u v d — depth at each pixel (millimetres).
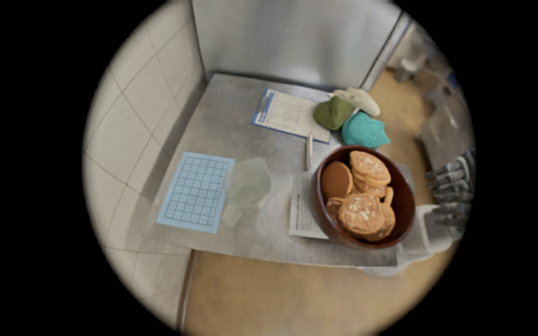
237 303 1058
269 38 651
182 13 575
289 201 535
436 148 1643
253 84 778
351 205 407
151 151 595
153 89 543
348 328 1040
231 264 1173
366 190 436
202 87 932
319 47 662
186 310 985
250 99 728
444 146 1542
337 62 708
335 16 552
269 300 1092
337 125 669
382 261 479
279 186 555
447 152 1498
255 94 747
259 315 1038
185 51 682
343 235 358
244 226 483
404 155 1883
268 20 591
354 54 666
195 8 555
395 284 1218
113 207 437
